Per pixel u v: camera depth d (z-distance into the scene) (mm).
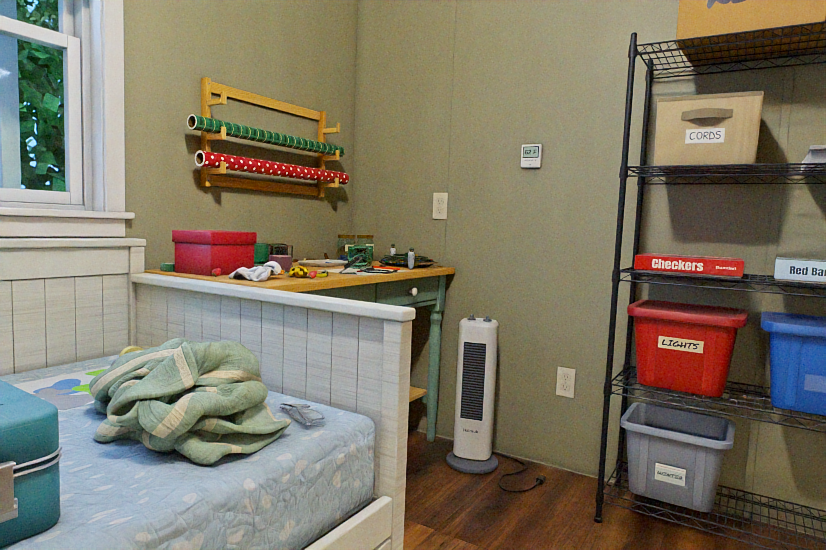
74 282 1542
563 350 2180
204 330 1522
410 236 2516
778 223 1786
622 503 1783
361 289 1898
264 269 1622
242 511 881
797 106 1744
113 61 1644
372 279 1886
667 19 1920
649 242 1993
